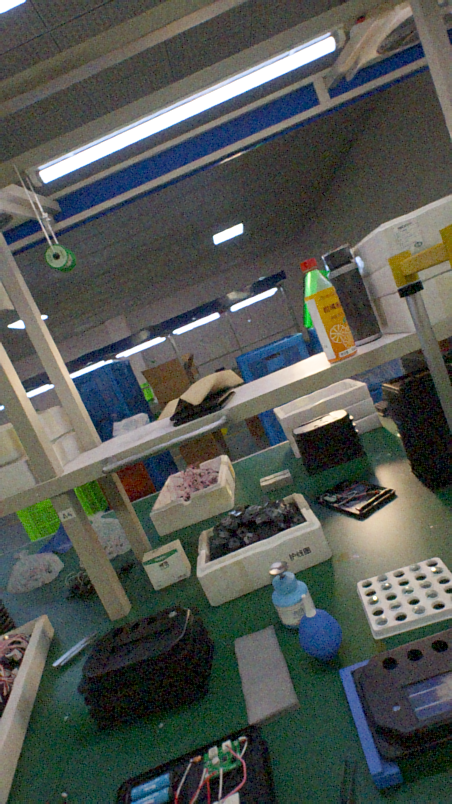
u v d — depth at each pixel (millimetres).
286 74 3557
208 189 5336
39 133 3019
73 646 912
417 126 4333
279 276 7309
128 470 2857
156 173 1703
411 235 806
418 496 937
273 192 6528
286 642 671
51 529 3047
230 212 6629
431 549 747
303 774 468
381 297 958
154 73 2900
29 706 754
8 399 871
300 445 1307
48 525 2990
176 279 9970
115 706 640
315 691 564
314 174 6484
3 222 1542
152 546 1275
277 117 1667
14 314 7282
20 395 883
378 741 445
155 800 470
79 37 2373
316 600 739
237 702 597
